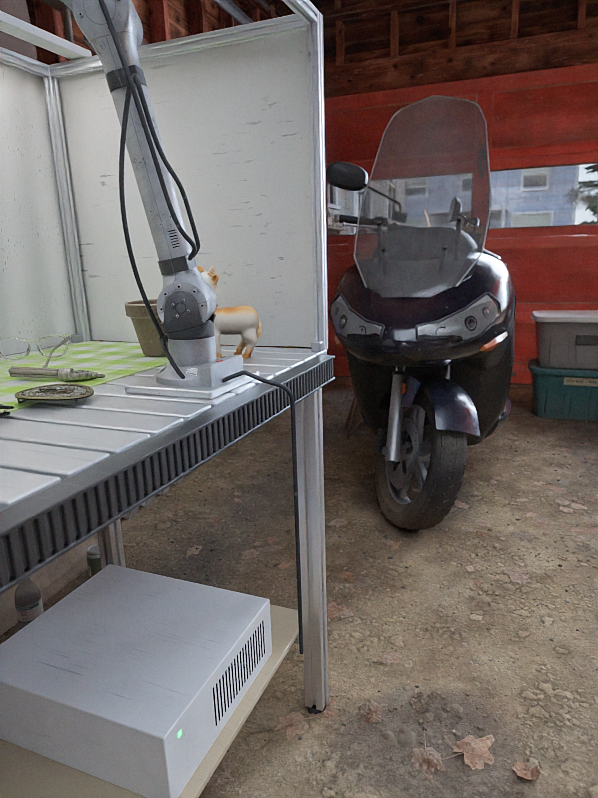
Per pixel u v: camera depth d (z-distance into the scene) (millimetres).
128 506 505
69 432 587
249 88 1006
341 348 4631
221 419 647
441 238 1975
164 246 722
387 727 1199
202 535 2069
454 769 1099
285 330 1104
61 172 1173
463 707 1247
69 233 1204
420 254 1969
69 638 975
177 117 1075
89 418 637
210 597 1081
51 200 1179
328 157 4285
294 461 761
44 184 1163
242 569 1834
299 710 1253
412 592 1676
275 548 1951
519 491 2356
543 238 3917
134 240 1176
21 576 397
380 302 1770
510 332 2054
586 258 3870
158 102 1082
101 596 1095
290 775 1096
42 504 419
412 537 2000
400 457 2083
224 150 1051
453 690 1297
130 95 650
